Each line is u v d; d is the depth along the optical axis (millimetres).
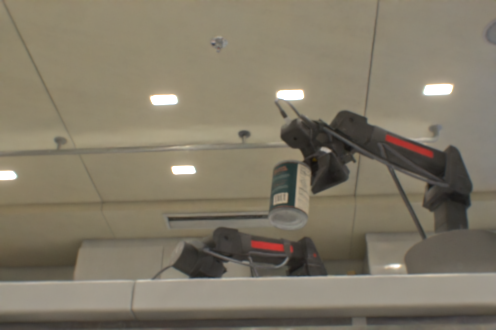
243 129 2698
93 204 3197
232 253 1383
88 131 2722
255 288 761
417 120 2635
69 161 2907
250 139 2755
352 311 751
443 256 851
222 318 774
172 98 2532
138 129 2707
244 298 755
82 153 2727
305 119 1241
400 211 3140
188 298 760
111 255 3320
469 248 844
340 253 3517
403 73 2406
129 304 762
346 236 3356
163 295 765
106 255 3322
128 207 3172
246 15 2180
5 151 2748
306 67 2385
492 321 749
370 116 2617
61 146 2813
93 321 784
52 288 780
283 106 2572
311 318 767
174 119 2648
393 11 2157
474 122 2642
